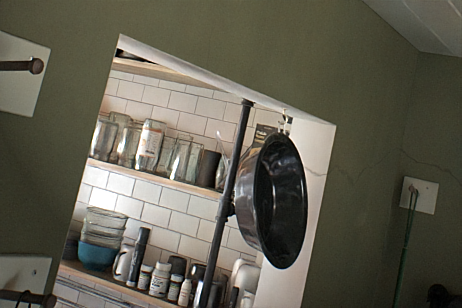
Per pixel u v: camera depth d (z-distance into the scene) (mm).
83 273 2477
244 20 1515
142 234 2471
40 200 1069
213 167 2546
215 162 2550
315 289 1962
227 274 2597
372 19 2132
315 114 1857
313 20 1795
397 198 2430
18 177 1029
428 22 2107
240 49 1512
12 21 993
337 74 1952
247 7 1520
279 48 1658
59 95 1082
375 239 2335
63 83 1087
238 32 1499
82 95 1124
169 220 2745
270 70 1631
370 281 2332
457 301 2208
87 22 1118
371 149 2227
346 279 2150
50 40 1056
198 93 2838
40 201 1069
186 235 2701
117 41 1181
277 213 1865
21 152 1029
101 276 2482
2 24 979
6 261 1000
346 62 1997
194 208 2716
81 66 1116
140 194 2823
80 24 1105
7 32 988
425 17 2059
